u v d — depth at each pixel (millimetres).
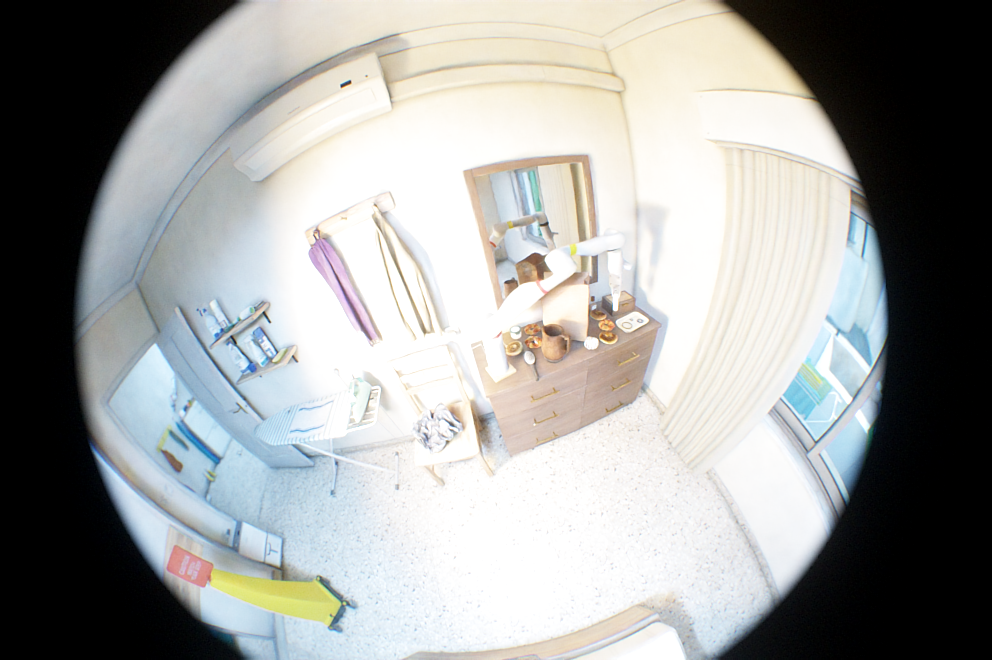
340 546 1073
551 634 445
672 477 1035
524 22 429
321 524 1227
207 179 492
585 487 1249
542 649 322
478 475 1536
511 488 1395
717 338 764
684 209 834
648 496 1015
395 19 299
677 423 1164
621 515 993
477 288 1303
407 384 1569
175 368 827
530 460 1544
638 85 595
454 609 692
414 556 1044
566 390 1247
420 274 1091
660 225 1064
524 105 798
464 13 347
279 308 1070
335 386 1453
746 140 234
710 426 839
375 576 888
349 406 1212
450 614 659
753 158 263
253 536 722
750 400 558
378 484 1575
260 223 795
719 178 526
